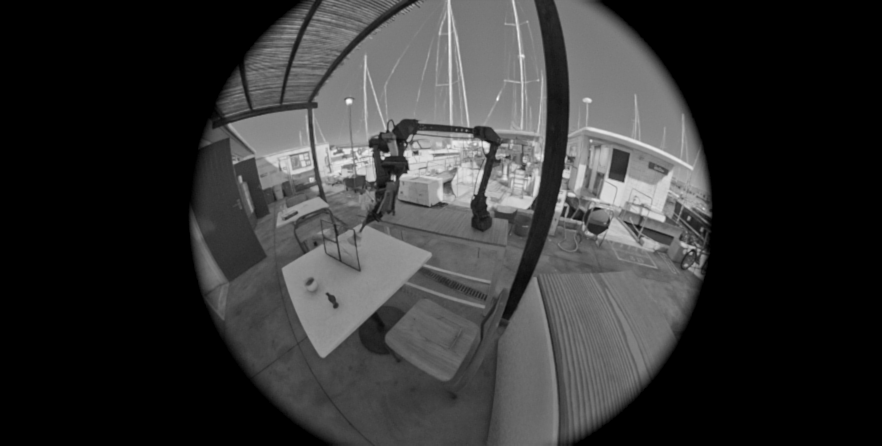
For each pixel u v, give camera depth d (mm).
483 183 799
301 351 567
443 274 1554
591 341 247
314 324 336
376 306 468
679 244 795
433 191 3169
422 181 3057
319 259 652
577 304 381
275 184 4427
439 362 478
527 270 734
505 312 942
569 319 340
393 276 608
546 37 278
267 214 2982
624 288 364
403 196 3457
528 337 441
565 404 120
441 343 564
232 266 773
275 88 784
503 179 5894
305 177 5677
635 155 2512
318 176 2194
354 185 4320
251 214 2151
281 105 1167
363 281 565
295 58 549
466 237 827
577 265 1500
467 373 227
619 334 219
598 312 324
